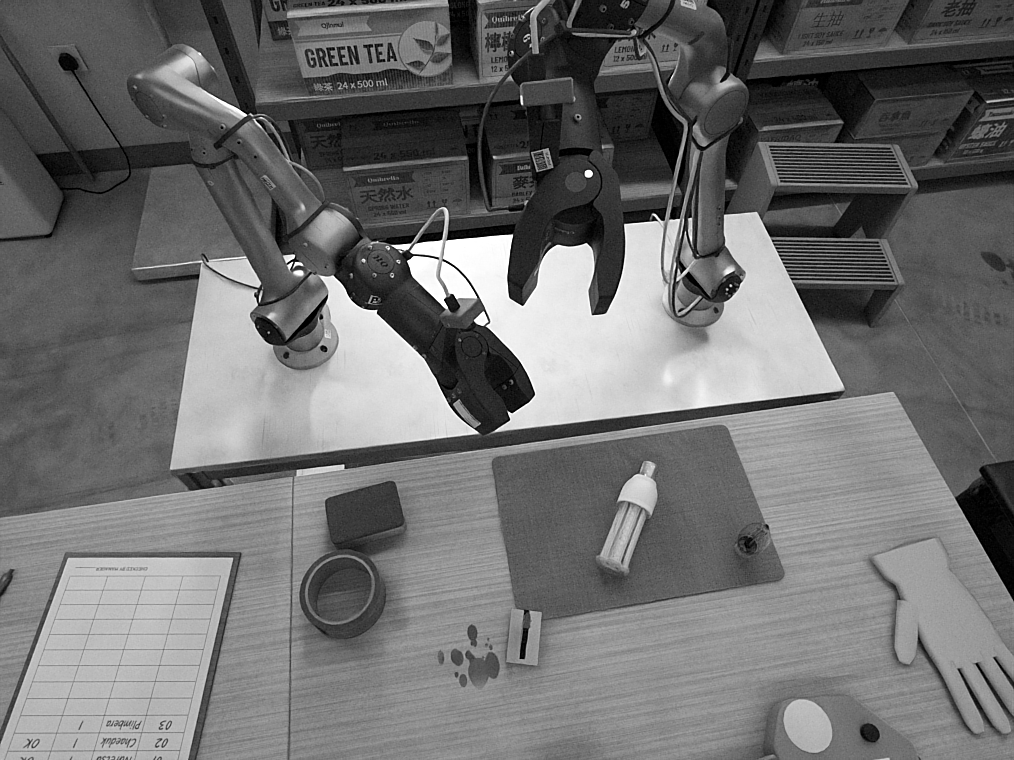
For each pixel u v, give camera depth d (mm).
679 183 2508
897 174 1951
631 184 2295
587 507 875
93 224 2354
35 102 2247
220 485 1042
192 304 2158
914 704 753
